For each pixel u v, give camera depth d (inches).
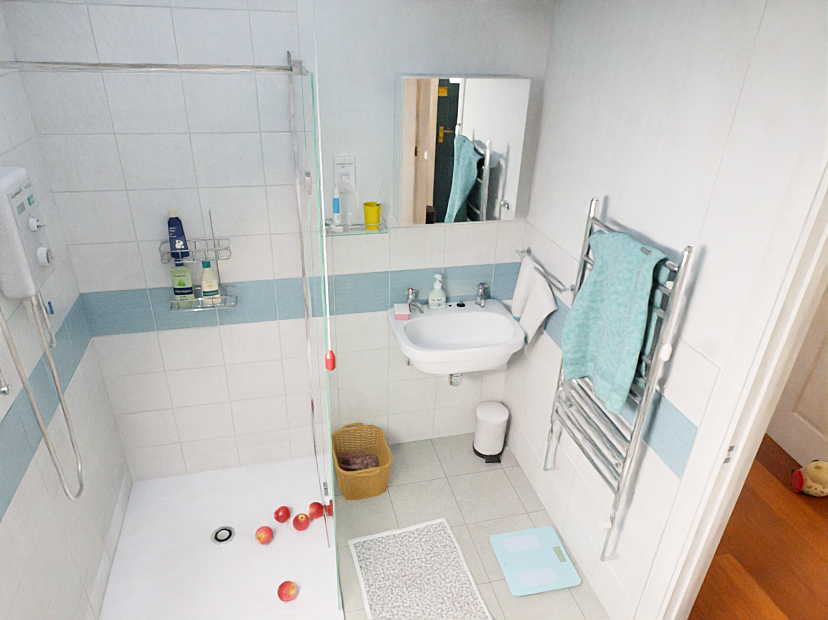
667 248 65.49
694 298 61.96
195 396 100.95
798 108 47.93
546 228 93.99
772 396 57.05
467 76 82.71
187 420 102.87
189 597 85.55
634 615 78.58
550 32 86.97
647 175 67.77
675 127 62.44
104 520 88.76
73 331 82.98
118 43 73.64
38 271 64.26
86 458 83.49
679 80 61.20
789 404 118.15
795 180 48.11
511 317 100.29
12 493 60.82
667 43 62.48
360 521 99.69
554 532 97.75
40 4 69.79
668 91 63.00
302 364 103.39
